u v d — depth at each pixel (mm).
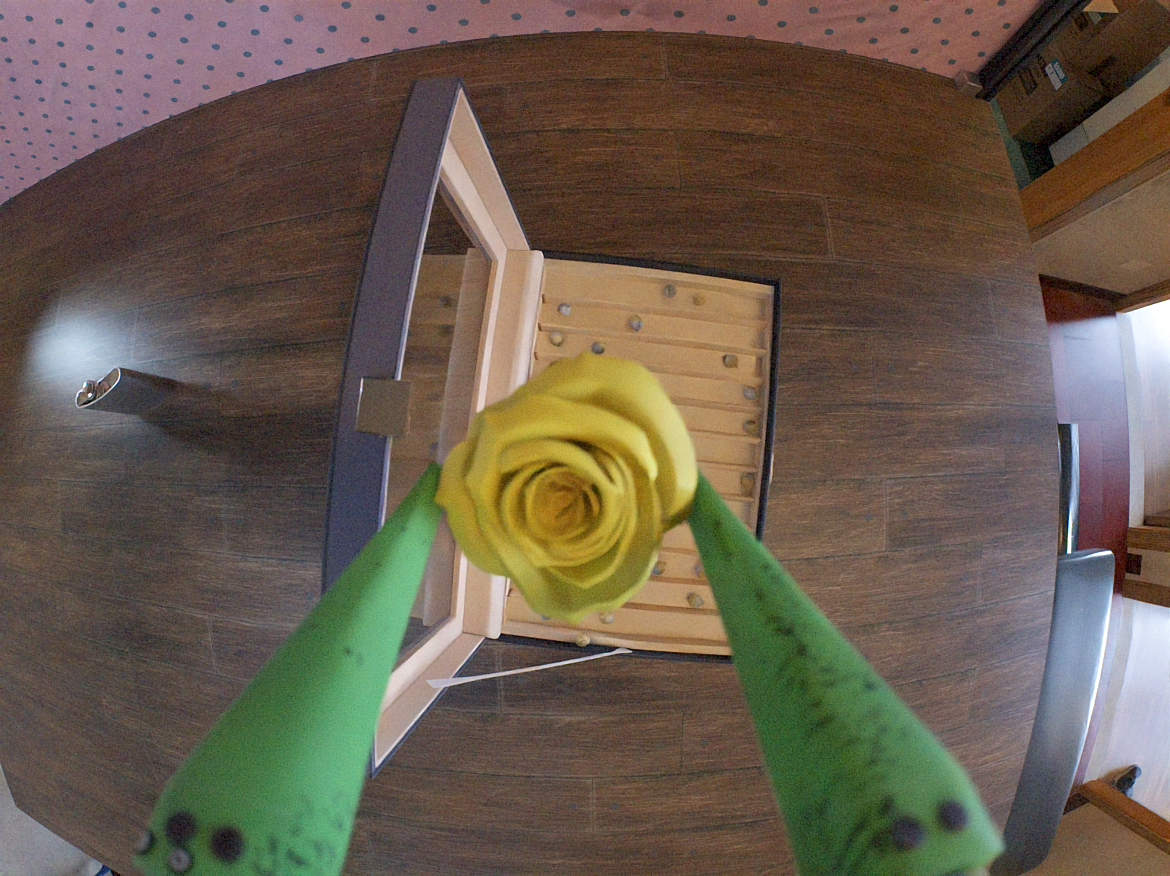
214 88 513
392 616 84
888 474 491
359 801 486
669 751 483
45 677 502
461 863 479
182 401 514
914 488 490
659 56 521
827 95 514
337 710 59
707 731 483
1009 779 465
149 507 509
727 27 506
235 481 507
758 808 476
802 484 493
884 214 505
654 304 457
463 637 401
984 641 478
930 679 478
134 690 498
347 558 202
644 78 519
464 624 412
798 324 501
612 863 476
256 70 505
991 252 500
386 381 199
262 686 58
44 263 536
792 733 60
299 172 524
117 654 501
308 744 52
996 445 489
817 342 500
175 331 519
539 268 432
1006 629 477
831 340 499
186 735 494
